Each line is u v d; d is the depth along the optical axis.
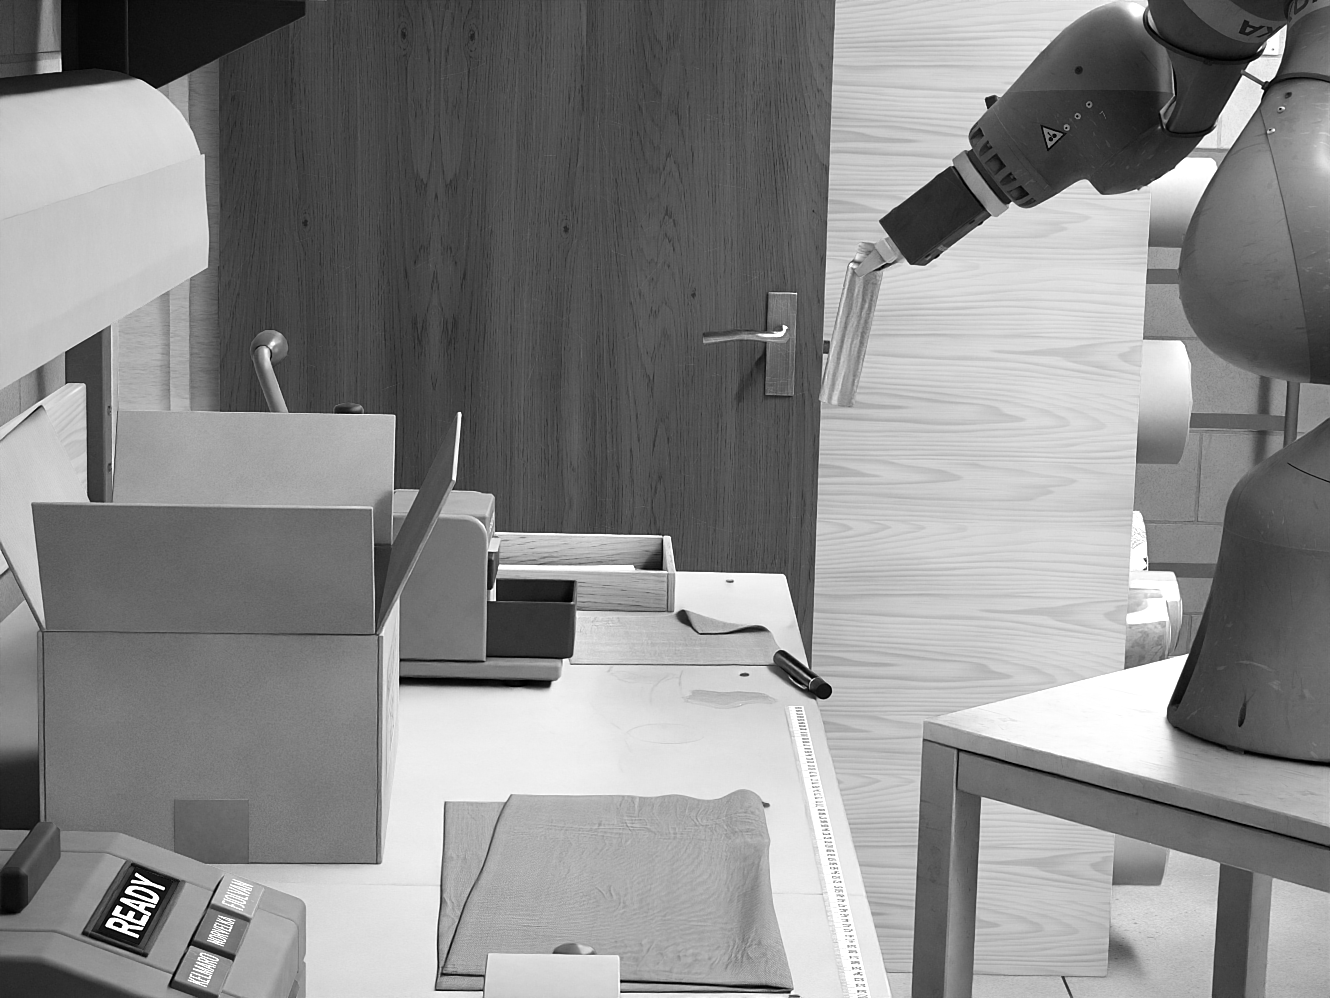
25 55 2.694
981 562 4.197
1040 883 4.287
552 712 2.283
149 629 1.828
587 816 1.982
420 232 3.947
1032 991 4.243
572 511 4.024
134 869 1.349
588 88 3.917
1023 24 4.056
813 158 3.943
